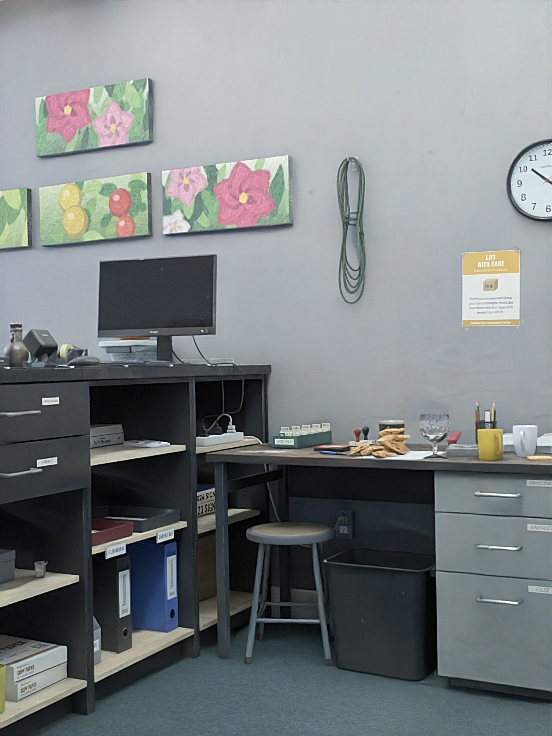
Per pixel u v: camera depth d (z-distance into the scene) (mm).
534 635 2870
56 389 2731
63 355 3200
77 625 2878
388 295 3694
